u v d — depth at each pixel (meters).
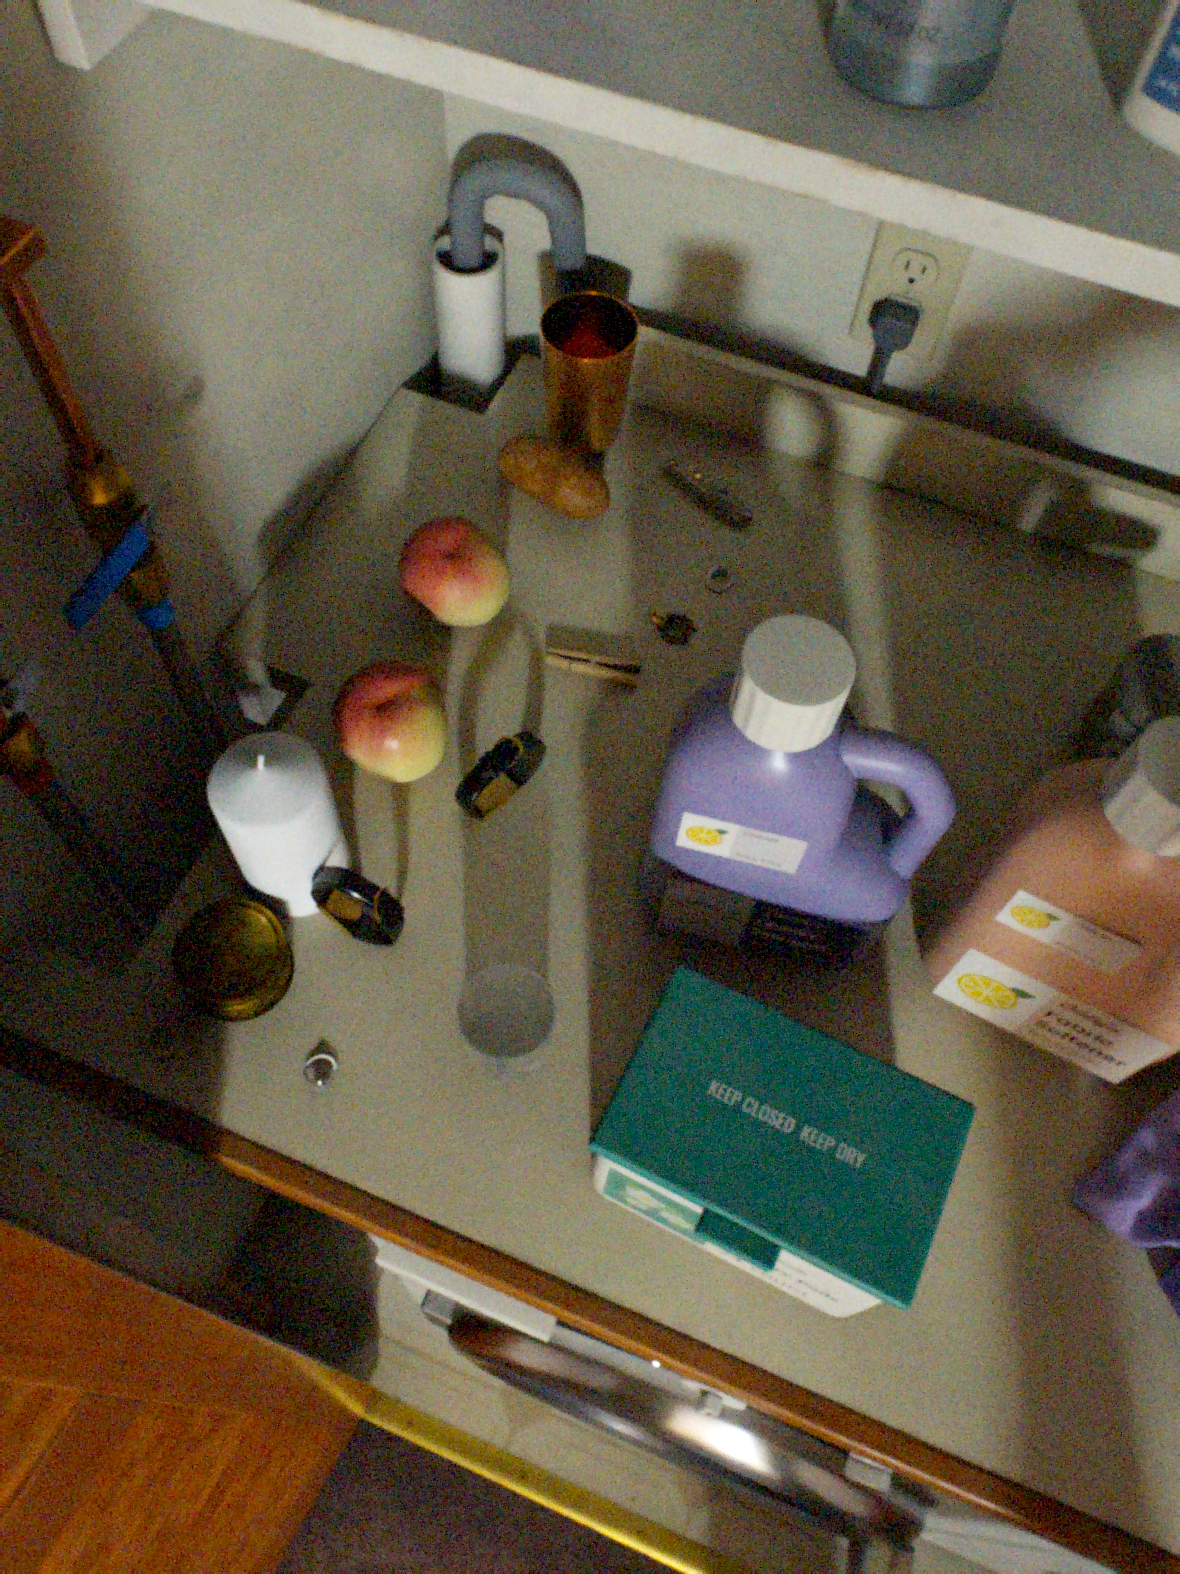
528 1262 0.702
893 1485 0.919
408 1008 0.773
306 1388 1.038
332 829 0.744
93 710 0.781
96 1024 0.758
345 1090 0.745
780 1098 0.638
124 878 0.820
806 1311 0.696
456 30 0.469
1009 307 0.893
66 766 0.775
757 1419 0.881
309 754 0.715
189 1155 1.243
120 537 0.645
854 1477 0.771
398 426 1.021
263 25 0.487
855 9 0.439
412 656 0.907
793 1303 0.697
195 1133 0.728
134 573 0.696
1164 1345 0.696
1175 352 0.872
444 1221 0.711
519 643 0.917
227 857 0.819
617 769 0.867
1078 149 0.450
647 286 1.003
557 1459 1.440
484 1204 0.716
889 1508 0.914
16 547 0.654
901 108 0.457
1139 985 0.677
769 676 0.585
